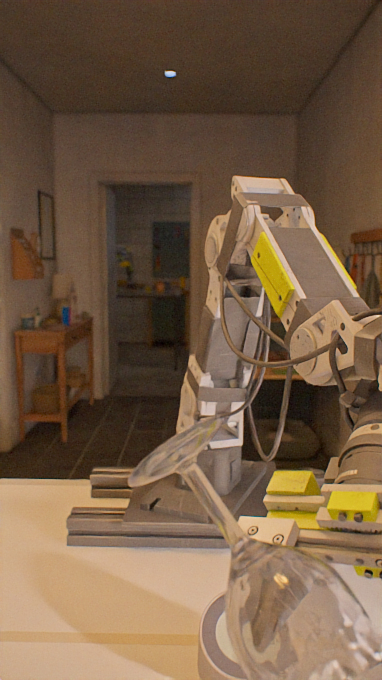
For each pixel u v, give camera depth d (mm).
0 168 3504
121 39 3221
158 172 4857
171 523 711
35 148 4332
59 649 543
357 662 243
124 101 4470
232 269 633
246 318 697
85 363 5099
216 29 3075
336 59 3518
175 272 8441
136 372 6359
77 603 617
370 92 2852
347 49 3289
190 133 4811
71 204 4897
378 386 424
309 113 4370
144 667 520
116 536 735
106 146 4827
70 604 615
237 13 2875
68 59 3546
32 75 3857
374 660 246
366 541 328
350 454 378
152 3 2770
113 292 5649
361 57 3011
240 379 755
